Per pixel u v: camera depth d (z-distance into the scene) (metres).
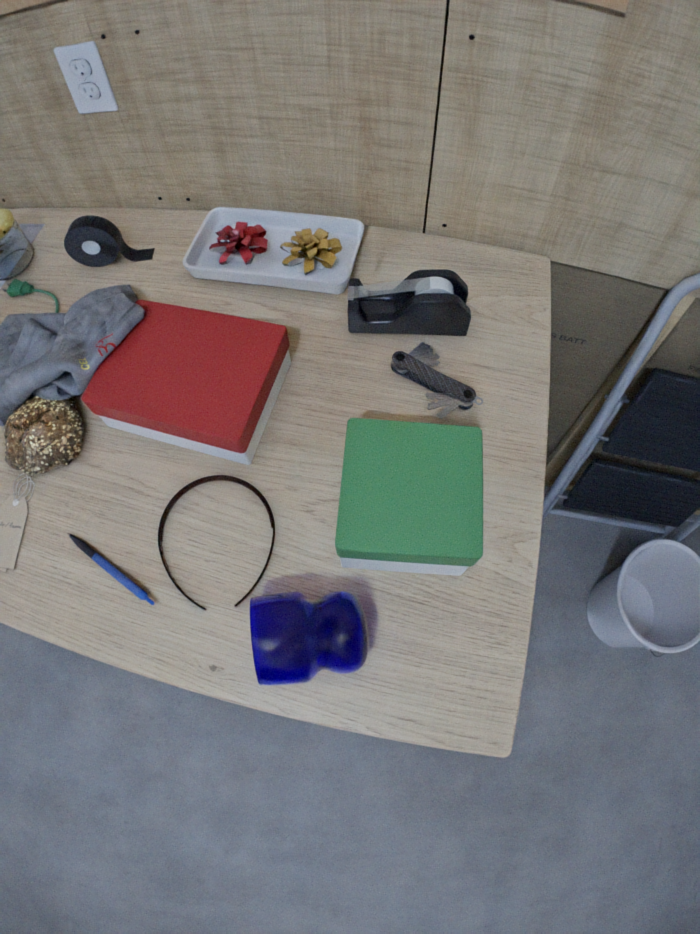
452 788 1.167
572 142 0.545
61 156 0.706
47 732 1.227
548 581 1.379
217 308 0.680
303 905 1.046
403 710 0.475
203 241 0.718
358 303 0.617
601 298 0.798
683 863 1.020
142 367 0.561
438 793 1.163
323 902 1.050
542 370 0.627
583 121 0.515
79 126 0.648
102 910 1.019
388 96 0.550
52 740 1.219
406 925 1.016
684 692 1.226
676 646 1.051
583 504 1.201
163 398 0.543
